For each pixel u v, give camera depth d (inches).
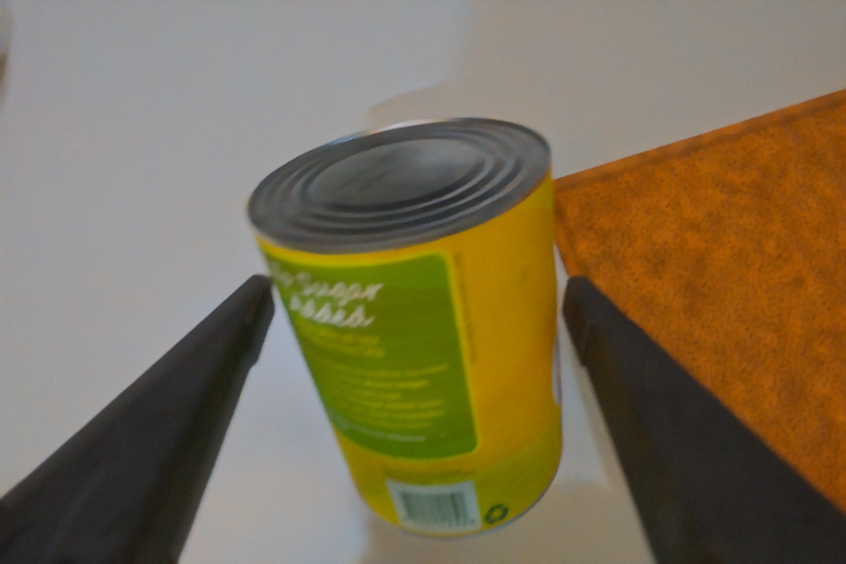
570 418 8.91
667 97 10.20
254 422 8.84
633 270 9.29
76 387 8.93
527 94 10.18
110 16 10.45
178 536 3.38
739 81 10.29
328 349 4.63
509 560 8.43
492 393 4.78
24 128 9.93
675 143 9.81
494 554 8.45
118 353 9.06
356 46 10.36
